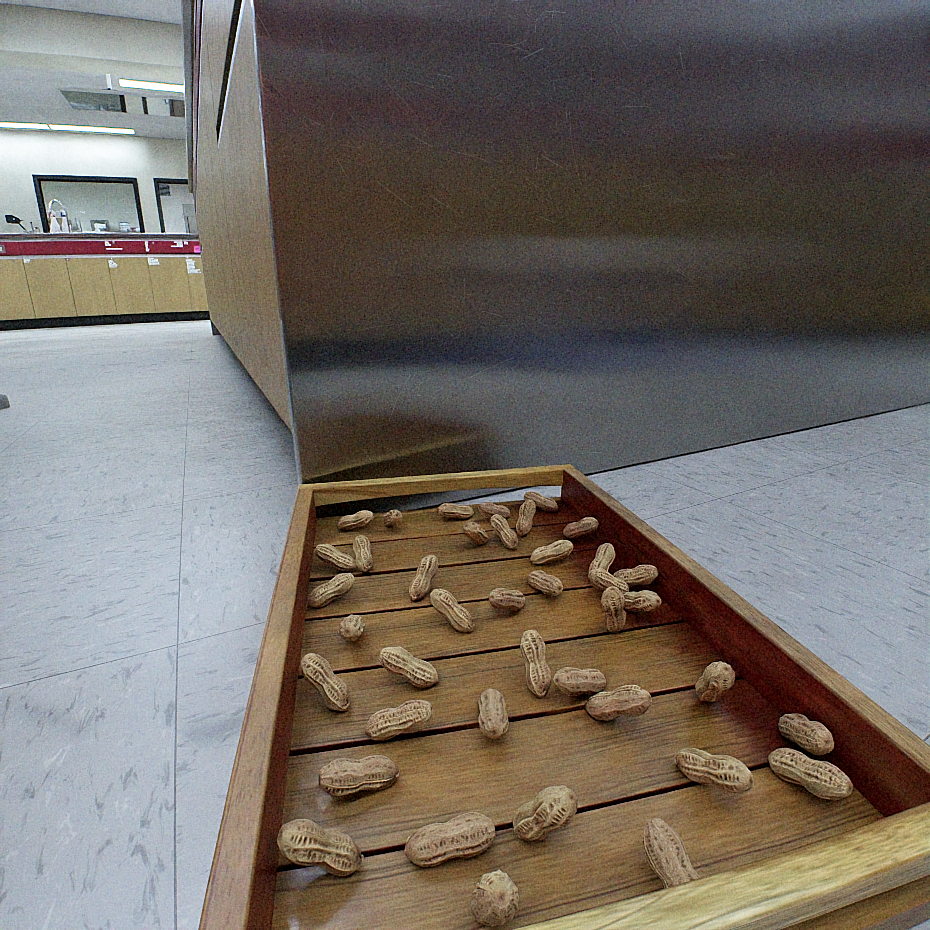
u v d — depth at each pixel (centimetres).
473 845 19.5
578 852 20.4
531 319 58.2
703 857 20.0
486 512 49.9
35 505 61.1
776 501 61.1
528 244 55.1
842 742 23.2
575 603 37.6
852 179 77.9
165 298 530.2
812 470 71.8
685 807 22.1
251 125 47.8
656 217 62.0
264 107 40.3
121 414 109.4
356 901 18.6
